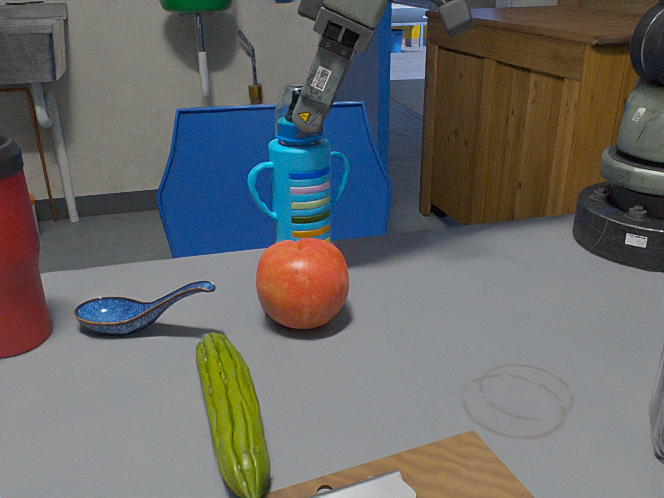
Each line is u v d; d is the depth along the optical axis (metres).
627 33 1.629
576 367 0.506
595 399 0.469
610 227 0.670
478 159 2.254
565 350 0.528
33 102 2.361
